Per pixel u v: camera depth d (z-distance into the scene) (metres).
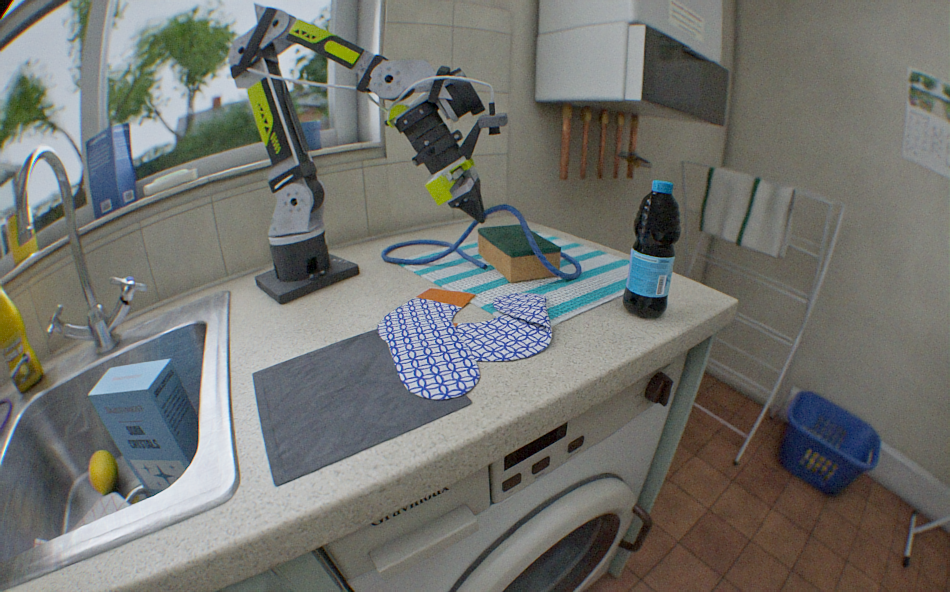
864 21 0.654
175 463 0.332
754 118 1.287
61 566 0.107
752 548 1.091
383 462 0.265
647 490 0.821
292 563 0.267
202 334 0.452
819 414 1.416
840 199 1.132
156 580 0.148
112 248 0.389
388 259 0.612
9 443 0.164
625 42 0.573
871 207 1.031
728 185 1.110
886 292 1.089
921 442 1.055
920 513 1.045
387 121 0.440
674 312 0.489
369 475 0.253
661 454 0.755
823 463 1.213
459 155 0.487
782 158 1.269
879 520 1.079
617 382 0.393
